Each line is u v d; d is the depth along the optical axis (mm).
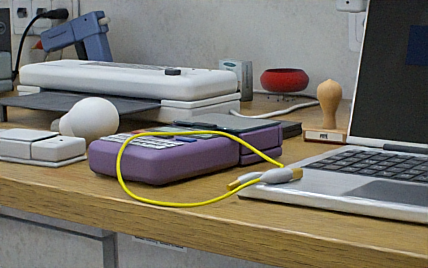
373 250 785
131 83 1371
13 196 1056
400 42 1098
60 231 1108
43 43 1784
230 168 1081
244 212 897
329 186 923
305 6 1596
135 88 1367
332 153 1073
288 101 1554
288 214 887
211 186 1000
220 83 1355
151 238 936
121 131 1318
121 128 1341
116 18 1860
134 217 946
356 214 882
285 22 1625
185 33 1761
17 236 1157
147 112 1360
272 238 847
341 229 835
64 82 1455
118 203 957
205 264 979
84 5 1908
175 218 913
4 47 1925
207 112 1339
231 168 1081
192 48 1756
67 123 1216
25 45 2033
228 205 923
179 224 911
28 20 2004
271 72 1523
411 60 1086
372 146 1174
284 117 1405
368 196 881
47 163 1101
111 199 962
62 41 1761
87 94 1457
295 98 1584
